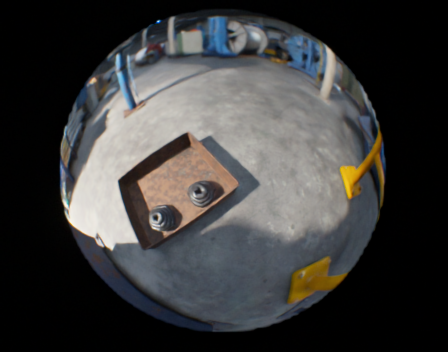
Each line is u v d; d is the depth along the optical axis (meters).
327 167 0.602
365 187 0.496
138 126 0.807
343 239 0.359
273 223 0.470
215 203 0.431
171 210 0.480
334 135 0.768
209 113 0.827
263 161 0.622
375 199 0.385
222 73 1.349
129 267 0.330
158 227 0.420
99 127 0.941
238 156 0.638
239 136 0.708
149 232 0.443
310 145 0.687
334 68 0.571
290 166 0.607
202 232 0.460
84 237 0.171
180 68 1.726
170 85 1.203
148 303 0.144
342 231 0.389
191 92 1.029
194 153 0.647
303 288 0.251
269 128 0.749
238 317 0.214
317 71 1.947
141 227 0.442
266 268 0.372
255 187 0.554
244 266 0.385
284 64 2.457
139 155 0.658
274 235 0.444
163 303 0.242
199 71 1.457
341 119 0.968
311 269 0.306
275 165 0.610
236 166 0.609
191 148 0.665
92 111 1.511
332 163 0.617
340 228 0.402
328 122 0.863
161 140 0.709
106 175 0.589
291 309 0.169
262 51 2.273
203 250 0.422
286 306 0.211
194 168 0.603
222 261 0.399
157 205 0.485
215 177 0.578
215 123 0.768
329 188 0.532
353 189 0.476
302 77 1.748
